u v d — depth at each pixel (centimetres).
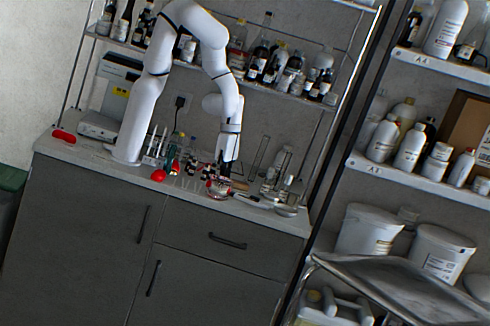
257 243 349.4
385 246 379.3
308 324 397.5
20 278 370.1
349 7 386.2
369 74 393.8
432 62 346.4
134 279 362.3
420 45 368.6
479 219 406.9
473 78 346.1
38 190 356.3
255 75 360.7
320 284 428.3
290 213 348.3
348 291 427.3
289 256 349.1
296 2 388.8
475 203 361.2
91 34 362.4
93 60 410.3
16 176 415.7
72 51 410.5
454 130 370.2
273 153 411.4
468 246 376.4
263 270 352.6
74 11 404.5
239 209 345.1
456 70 346.0
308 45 393.7
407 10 341.6
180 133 379.4
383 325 353.2
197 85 406.7
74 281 366.7
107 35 366.6
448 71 346.6
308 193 414.9
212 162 395.1
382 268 327.7
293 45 394.7
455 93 387.0
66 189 354.3
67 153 348.6
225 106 349.0
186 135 414.9
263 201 363.5
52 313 373.0
